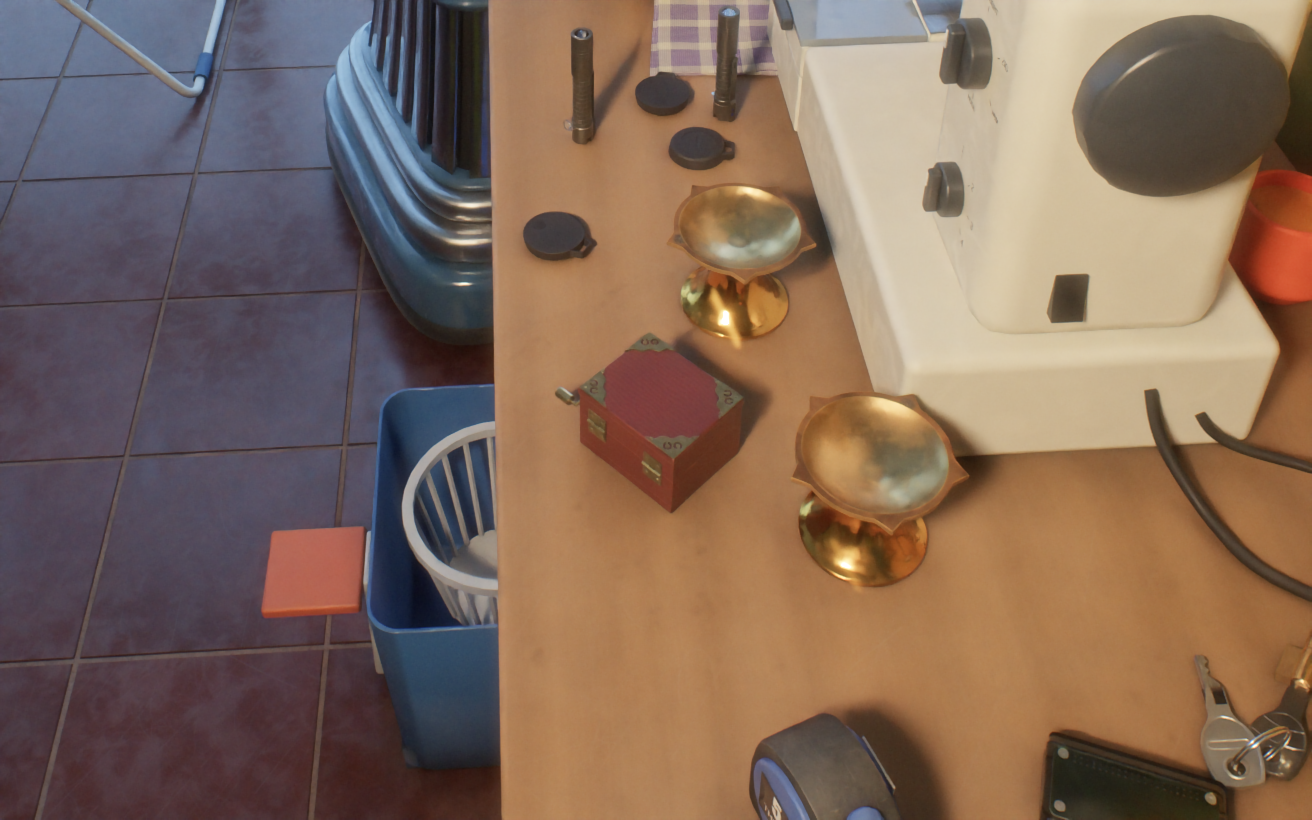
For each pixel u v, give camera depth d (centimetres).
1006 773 61.5
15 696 144.8
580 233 88.5
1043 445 74.5
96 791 136.9
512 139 97.4
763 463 75.0
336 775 137.9
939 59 91.8
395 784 137.1
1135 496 73.1
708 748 62.5
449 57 170.5
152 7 248.6
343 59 204.0
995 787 61.0
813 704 64.1
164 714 143.1
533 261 87.7
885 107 87.7
